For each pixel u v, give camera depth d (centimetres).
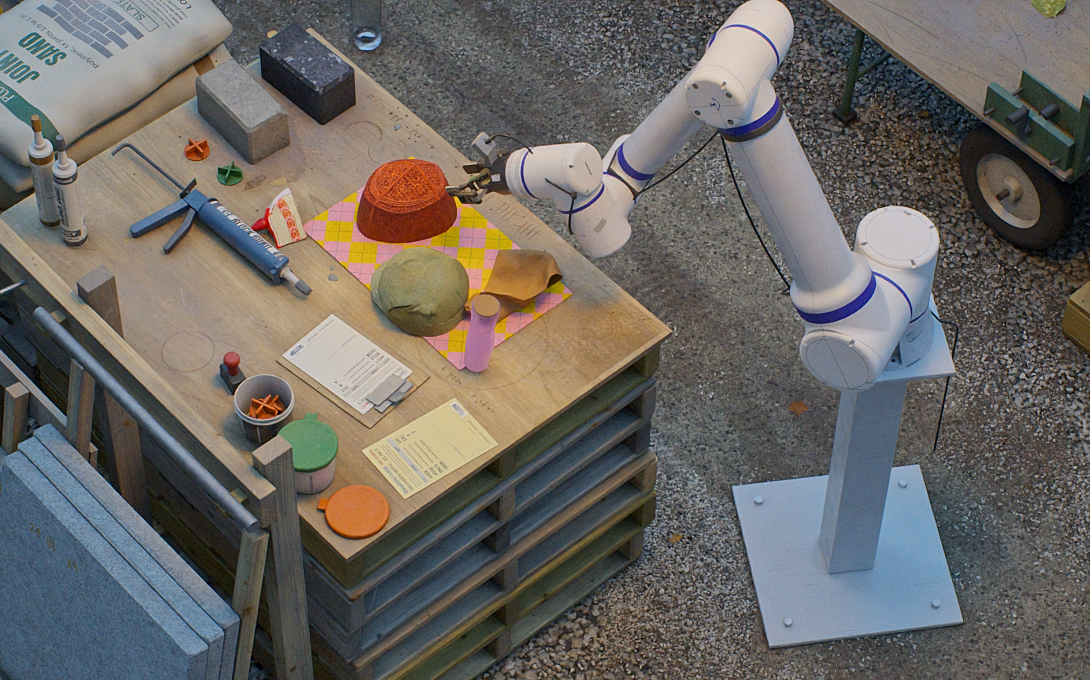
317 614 556.2
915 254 538.7
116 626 535.5
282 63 593.9
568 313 564.4
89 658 549.4
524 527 577.5
